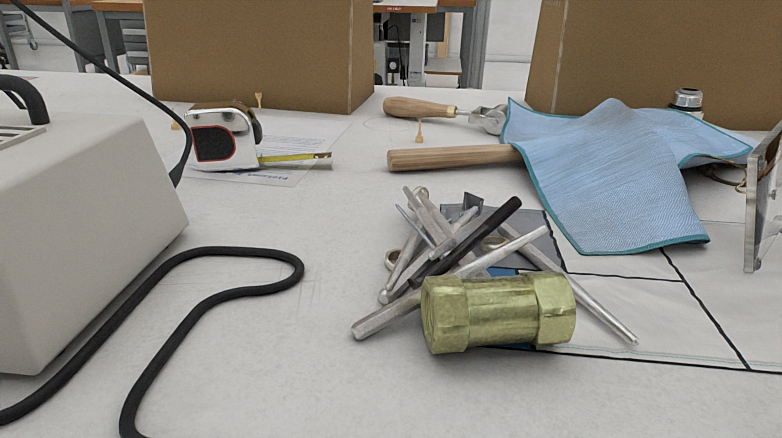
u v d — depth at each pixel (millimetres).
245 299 334
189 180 512
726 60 672
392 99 725
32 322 250
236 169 530
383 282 354
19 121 314
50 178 256
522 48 5587
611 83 684
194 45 757
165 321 312
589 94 689
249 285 348
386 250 394
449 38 5629
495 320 270
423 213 394
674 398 263
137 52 2657
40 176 249
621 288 351
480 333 272
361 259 381
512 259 383
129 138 319
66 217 269
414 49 2644
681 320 320
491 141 642
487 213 422
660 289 351
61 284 268
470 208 453
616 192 436
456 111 694
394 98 725
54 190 259
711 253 396
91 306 294
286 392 262
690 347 298
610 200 434
